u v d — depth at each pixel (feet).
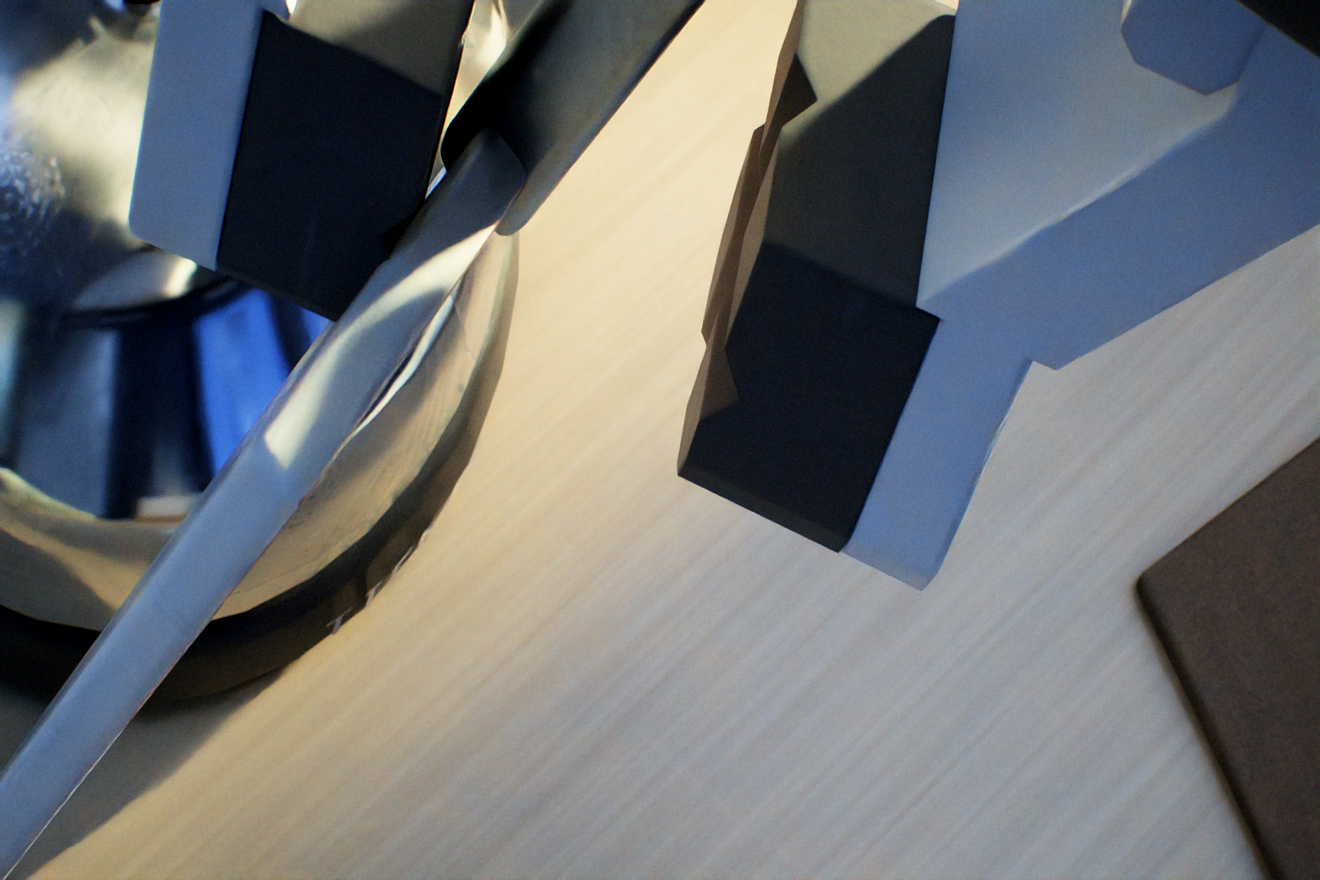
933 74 0.500
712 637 1.047
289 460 0.464
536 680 1.029
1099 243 0.451
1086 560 1.085
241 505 0.471
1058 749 1.065
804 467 0.497
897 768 1.050
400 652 1.021
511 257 1.027
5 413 0.884
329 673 1.014
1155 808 1.067
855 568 1.065
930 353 0.475
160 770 0.993
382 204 0.481
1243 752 1.068
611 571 1.044
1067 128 0.461
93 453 0.889
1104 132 0.452
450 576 1.031
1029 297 0.462
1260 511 1.093
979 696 1.063
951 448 0.487
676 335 1.071
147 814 0.989
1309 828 1.067
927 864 1.044
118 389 0.882
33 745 0.548
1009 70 0.483
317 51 0.464
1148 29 0.423
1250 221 0.441
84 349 0.877
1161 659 1.082
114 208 0.871
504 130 0.506
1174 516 1.097
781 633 1.053
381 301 0.483
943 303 0.468
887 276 0.473
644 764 1.030
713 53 1.102
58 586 0.925
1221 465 1.106
